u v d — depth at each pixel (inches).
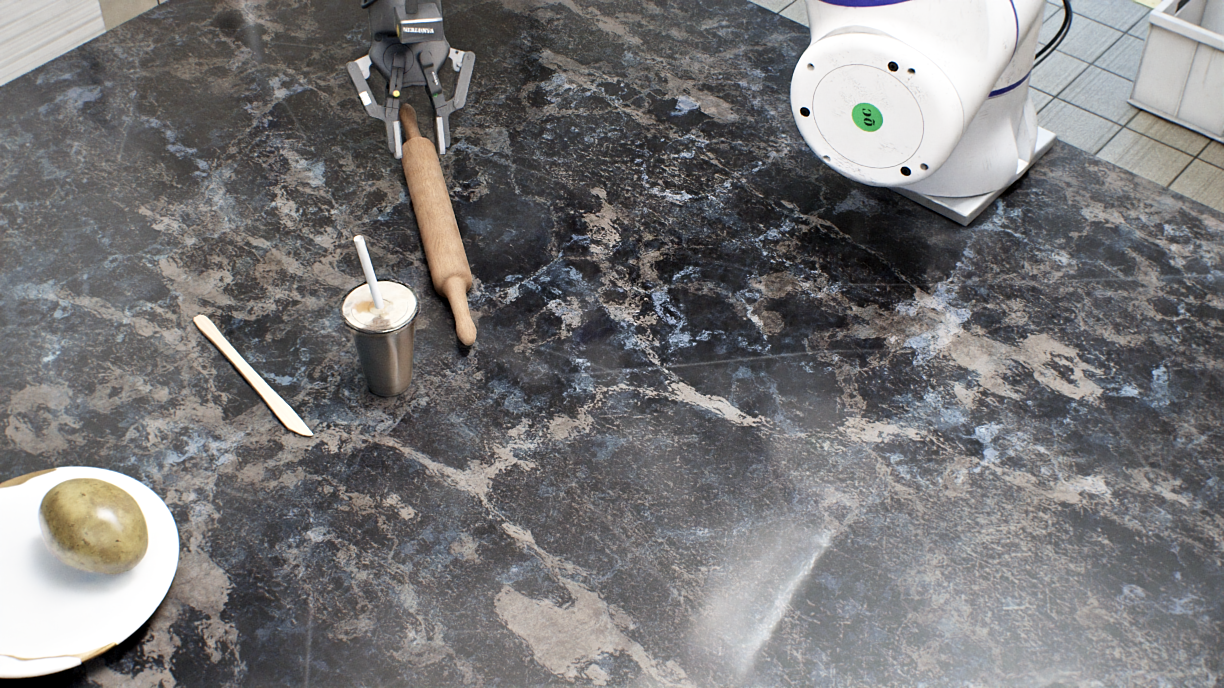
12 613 50.41
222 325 60.28
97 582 51.29
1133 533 53.18
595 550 52.62
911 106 54.69
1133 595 51.35
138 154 67.82
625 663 49.45
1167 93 126.68
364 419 56.82
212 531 53.15
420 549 52.63
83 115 69.80
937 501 54.16
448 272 60.34
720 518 53.60
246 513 53.71
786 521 53.52
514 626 50.43
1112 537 53.06
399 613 50.78
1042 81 131.83
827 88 55.96
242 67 72.45
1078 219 64.87
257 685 48.84
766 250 63.45
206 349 59.35
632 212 65.13
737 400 57.53
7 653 48.98
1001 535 53.11
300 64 72.63
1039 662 49.51
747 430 56.48
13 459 55.42
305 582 51.65
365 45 73.74
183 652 49.70
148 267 62.64
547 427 56.56
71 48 81.20
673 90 71.24
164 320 60.47
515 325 60.32
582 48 73.61
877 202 65.62
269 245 63.60
